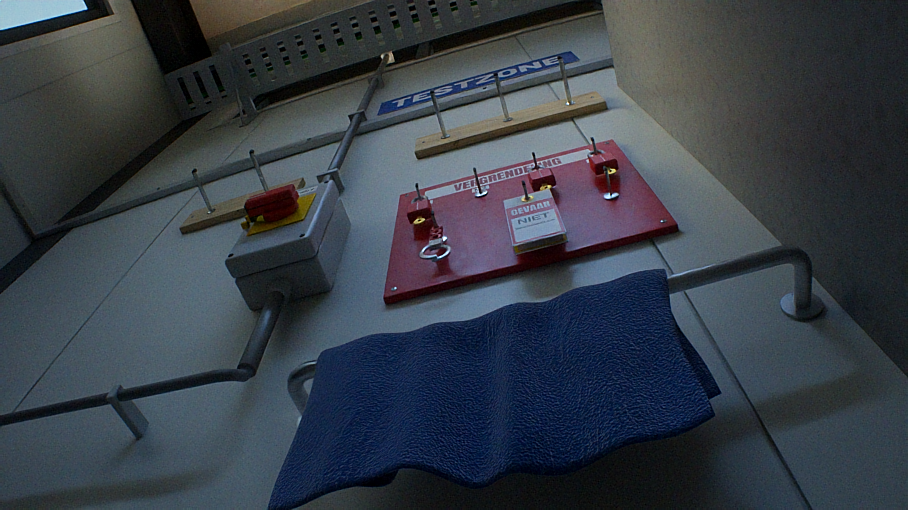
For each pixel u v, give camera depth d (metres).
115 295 1.103
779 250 0.520
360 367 0.518
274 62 2.192
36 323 1.105
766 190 0.658
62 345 0.975
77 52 2.110
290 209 0.903
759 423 0.464
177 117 2.804
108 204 1.800
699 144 0.862
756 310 0.574
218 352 0.804
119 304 1.057
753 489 0.409
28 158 1.759
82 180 2.012
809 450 0.420
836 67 0.444
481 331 0.549
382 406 0.480
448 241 0.869
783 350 0.516
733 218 0.728
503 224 0.867
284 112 2.160
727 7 0.621
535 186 0.900
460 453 0.435
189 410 0.702
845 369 0.473
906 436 0.399
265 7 2.877
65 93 2.001
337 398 0.489
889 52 0.372
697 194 0.806
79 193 1.982
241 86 2.213
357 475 0.412
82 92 2.102
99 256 1.354
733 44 0.636
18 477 0.669
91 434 0.711
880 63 0.385
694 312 0.610
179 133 2.517
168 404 0.725
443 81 1.831
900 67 0.365
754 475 0.418
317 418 0.484
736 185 0.752
